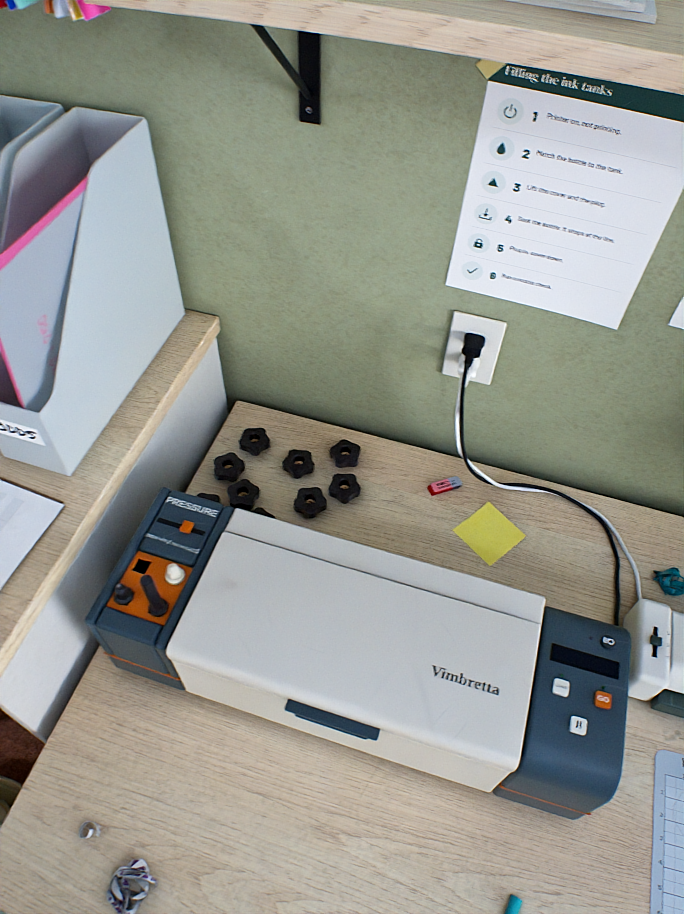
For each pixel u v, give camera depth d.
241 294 0.955
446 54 0.629
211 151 0.790
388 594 0.736
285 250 0.871
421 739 0.652
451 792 0.751
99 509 0.801
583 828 0.730
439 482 1.010
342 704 0.664
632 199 0.679
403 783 0.756
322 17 0.421
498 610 0.735
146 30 0.698
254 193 0.818
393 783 0.756
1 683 0.689
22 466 0.820
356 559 0.769
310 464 1.004
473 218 0.753
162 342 0.956
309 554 0.772
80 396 0.790
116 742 0.774
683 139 0.619
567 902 0.685
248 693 0.717
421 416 1.036
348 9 0.412
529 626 0.717
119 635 0.709
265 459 1.038
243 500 0.960
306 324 0.961
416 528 0.968
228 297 0.968
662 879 0.698
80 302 0.740
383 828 0.727
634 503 1.036
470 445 1.052
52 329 0.738
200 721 0.793
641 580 0.925
